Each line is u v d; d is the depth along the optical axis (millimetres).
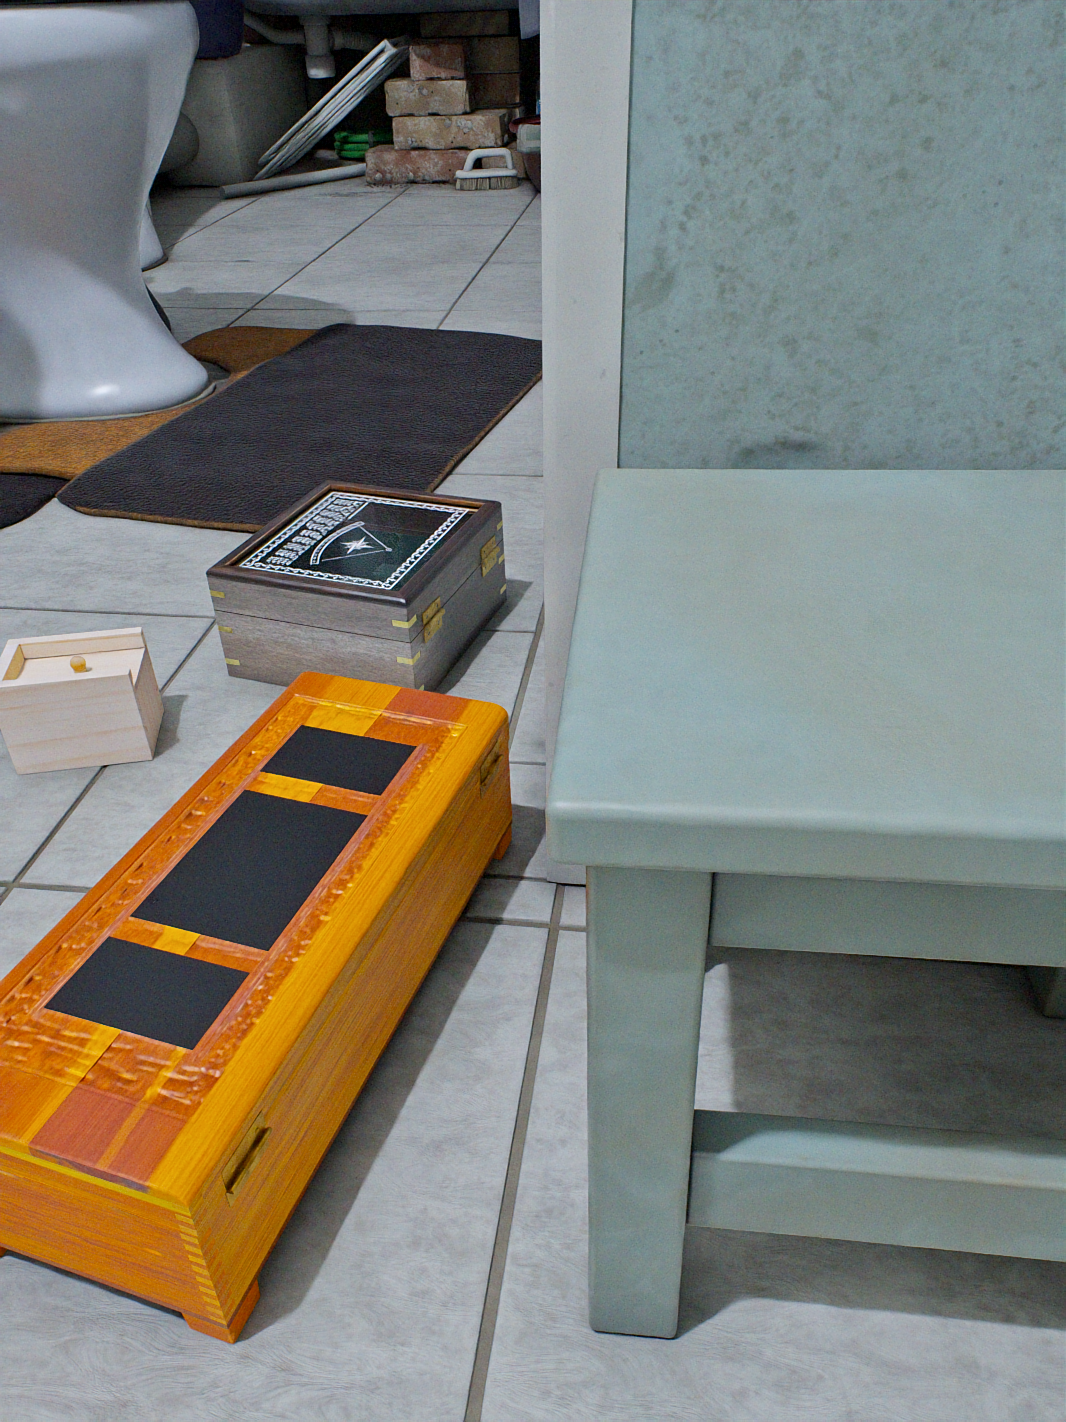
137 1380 396
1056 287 400
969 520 373
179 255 1954
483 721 564
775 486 402
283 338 1481
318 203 2342
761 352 426
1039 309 404
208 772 536
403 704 579
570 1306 411
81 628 850
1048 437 429
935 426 433
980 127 376
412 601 701
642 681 297
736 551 360
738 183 395
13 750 685
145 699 703
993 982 532
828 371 426
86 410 1234
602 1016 306
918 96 373
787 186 393
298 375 1317
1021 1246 356
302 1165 431
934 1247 361
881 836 248
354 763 536
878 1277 417
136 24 1036
